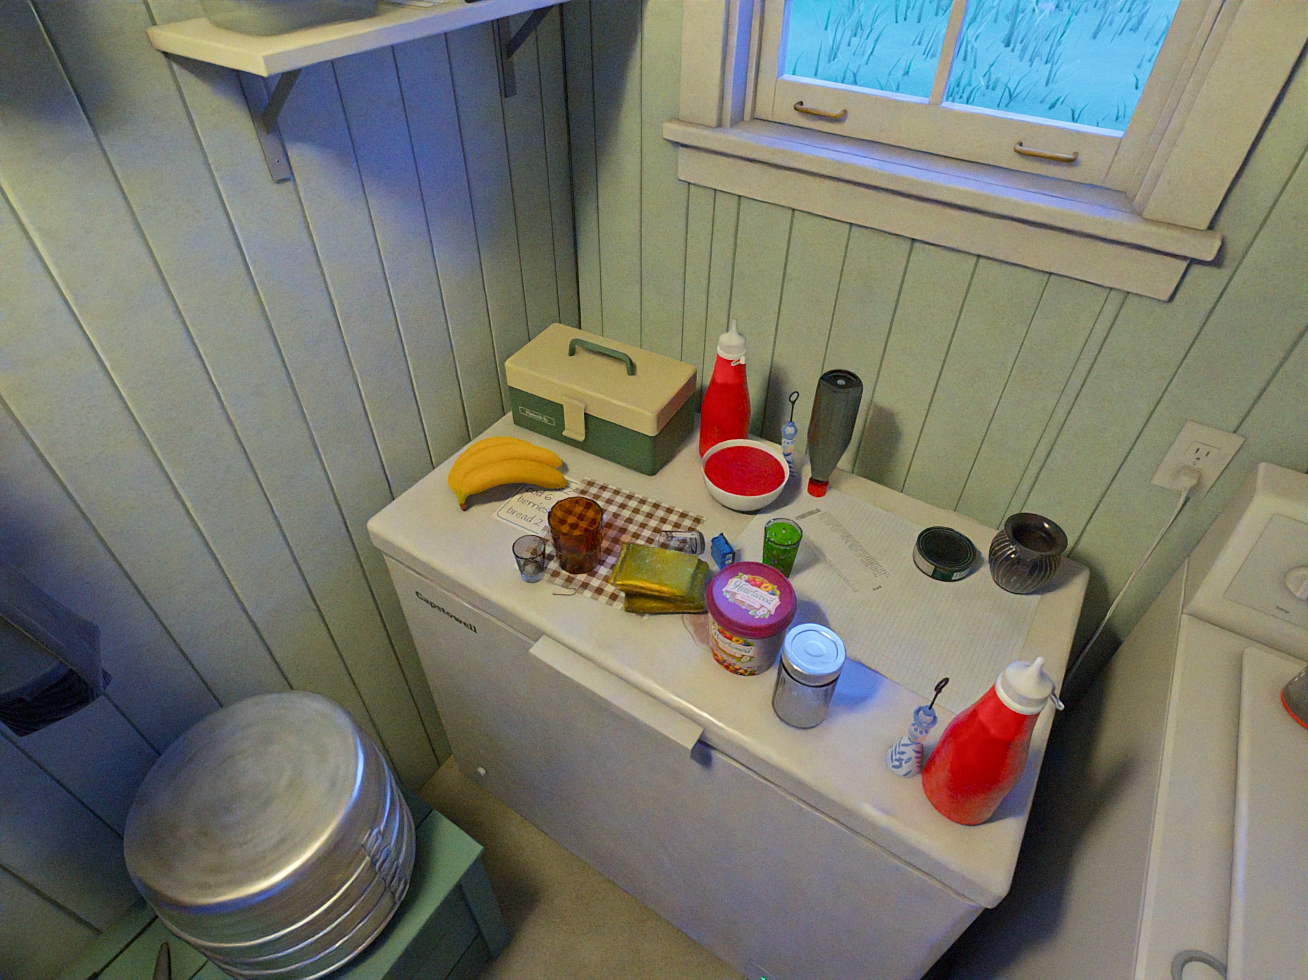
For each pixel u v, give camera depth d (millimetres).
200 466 935
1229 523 960
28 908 962
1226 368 943
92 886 1034
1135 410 1035
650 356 1273
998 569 1043
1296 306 868
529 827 1645
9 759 867
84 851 1001
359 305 1051
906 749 840
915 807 835
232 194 844
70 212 718
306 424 1052
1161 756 846
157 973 1028
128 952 1058
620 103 1205
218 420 932
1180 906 719
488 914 1325
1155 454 1053
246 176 849
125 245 770
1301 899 704
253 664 1134
